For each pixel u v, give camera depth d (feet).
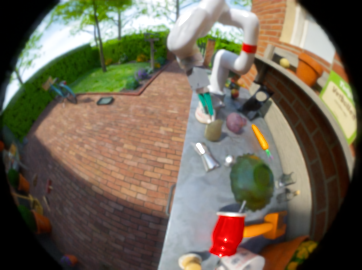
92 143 4.086
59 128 4.346
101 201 2.658
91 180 3.043
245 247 0.472
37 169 2.100
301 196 0.503
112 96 6.218
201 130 1.348
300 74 0.534
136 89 7.019
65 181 2.619
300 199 0.497
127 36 31.047
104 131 4.598
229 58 1.052
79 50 8.172
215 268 0.325
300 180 0.618
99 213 2.347
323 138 0.431
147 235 2.233
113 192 2.975
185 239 0.594
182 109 5.991
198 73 0.863
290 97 1.121
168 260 0.442
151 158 4.007
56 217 1.313
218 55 1.162
